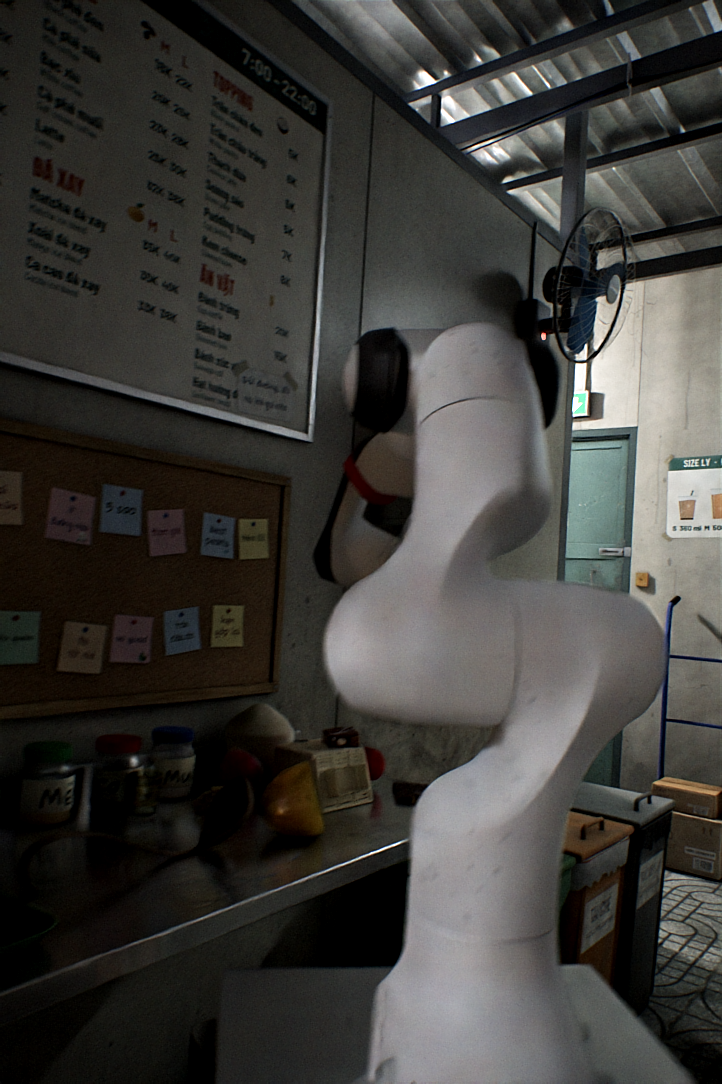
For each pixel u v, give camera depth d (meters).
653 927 2.310
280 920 1.665
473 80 2.682
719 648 3.910
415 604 0.565
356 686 0.564
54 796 1.127
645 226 3.725
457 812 0.570
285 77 1.597
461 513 0.606
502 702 0.569
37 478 1.204
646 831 2.161
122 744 1.209
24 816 1.121
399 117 1.918
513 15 2.455
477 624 0.563
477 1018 0.532
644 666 0.580
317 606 1.731
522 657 0.562
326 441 1.740
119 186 1.304
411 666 0.554
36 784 1.120
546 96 2.509
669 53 2.284
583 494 4.414
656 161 3.190
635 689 0.580
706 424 4.014
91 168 1.263
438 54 2.629
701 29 2.450
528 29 2.517
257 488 1.564
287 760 1.329
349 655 0.562
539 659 0.563
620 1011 0.747
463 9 2.449
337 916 1.813
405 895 1.683
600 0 2.360
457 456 0.636
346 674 0.567
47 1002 0.721
